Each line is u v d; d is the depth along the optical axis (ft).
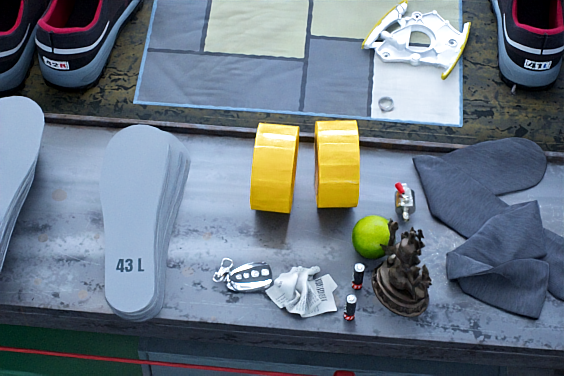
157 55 5.606
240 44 5.646
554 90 5.519
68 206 5.150
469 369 5.210
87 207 5.148
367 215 5.139
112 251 4.836
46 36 5.180
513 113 5.443
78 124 5.388
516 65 5.373
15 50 5.291
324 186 4.896
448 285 4.956
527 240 5.020
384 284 4.859
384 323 4.859
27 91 5.488
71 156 5.293
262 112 5.433
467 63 5.600
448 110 5.446
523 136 5.374
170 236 5.073
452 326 4.853
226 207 5.155
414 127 5.395
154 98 5.468
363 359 5.233
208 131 5.346
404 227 5.108
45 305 4.888
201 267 4.993
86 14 5.626
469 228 5.092
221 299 4.912
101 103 5.453
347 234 5.086
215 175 5.244
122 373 5.785
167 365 5.101
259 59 5.597
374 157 5.303
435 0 5.809
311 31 5.693
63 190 5.195
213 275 4.973
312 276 4.972
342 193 4.920
